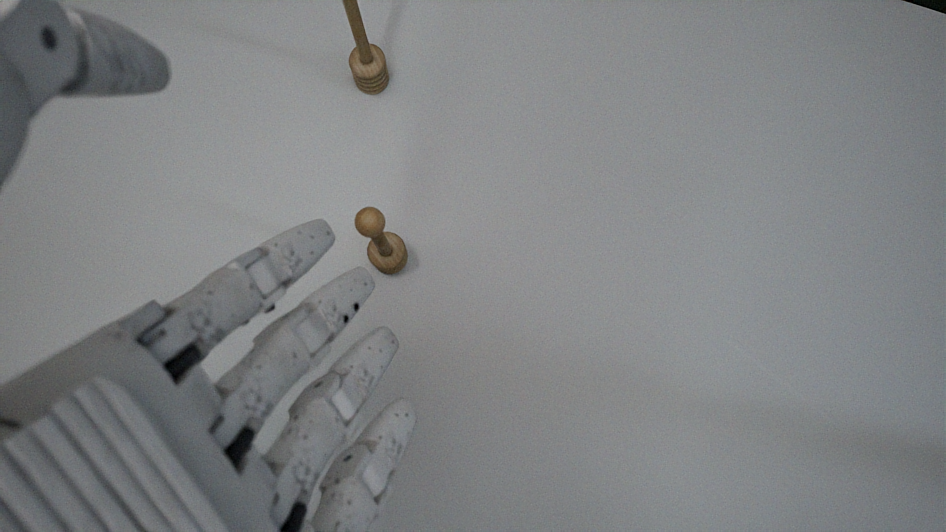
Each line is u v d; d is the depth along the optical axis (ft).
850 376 1.141
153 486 0.266
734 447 1.117
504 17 1.206
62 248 1.120
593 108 1.189
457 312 1.131
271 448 0.454
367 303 1.127
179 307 0.401
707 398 1.127
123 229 1.128
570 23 1.209
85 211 1.130
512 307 1.135
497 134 1.176
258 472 0.379
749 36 1.220
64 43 0.261
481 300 1.135
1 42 0.226
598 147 1.179
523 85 1.190
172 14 1.184
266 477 0.395
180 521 0.271
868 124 1.205
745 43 1.218
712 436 1.118
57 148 1.143
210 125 1.159
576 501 1.096
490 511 1.088
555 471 1.101
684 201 1.172
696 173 1.180
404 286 1.133
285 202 1.145
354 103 1.174
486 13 1.206
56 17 0.257
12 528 0.202
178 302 0.409
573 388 1.120
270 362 0.463
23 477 0.216
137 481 0.263
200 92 1.166
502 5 1.209
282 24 1.189
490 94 1.185
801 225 1.174
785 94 1.207
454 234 1.148
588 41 1.206
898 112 1.211
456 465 1.096
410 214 1.150
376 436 0.556
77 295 1.110
